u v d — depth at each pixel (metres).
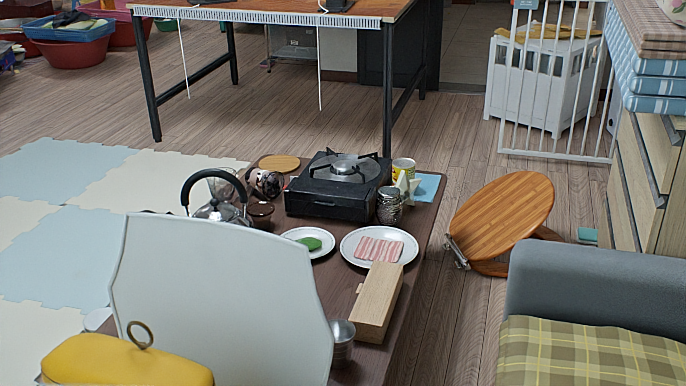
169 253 1.069
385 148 2.962
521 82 2.861
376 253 1.758
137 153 3.175
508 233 2.179
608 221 2.128
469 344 1.924
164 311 1.115
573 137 3.277
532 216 2.162
